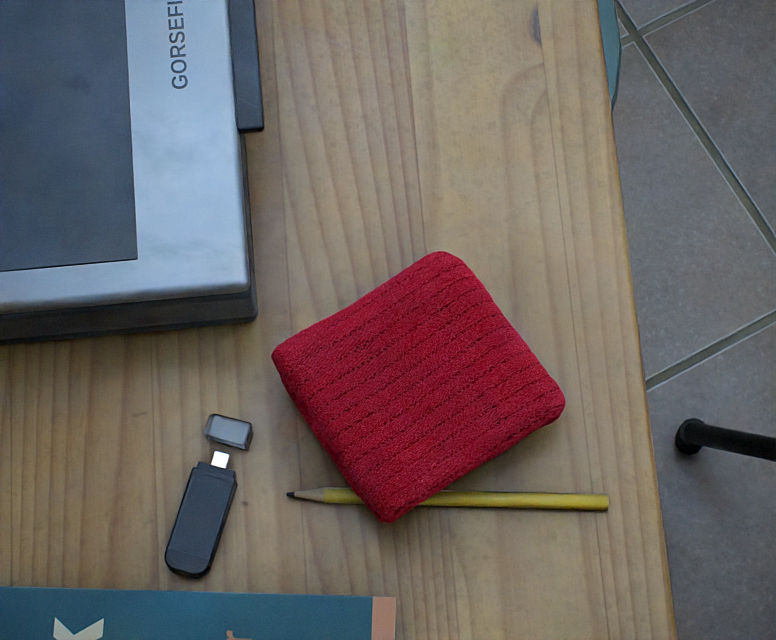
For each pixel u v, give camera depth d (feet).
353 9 3.156
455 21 3.145
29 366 2.956
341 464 2.835
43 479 2.895
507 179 3.049
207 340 2.966
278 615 2.774
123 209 2.840
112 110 2.895
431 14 3.150
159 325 2.938
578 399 2.924
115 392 2.940
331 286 2.992
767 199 5.654
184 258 2.815
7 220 2.837
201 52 2.928
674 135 5.728
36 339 2.939
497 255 3.005
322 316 2.976
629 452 2.894
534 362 2.841
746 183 5.672
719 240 5.612
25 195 2.850
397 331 2.834
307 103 3.100
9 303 2.798
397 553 2.848
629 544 2.847
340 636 2.762
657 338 5.514
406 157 3.065
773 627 5.228
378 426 2.791
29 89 2.909
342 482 2.886
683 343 5.507
